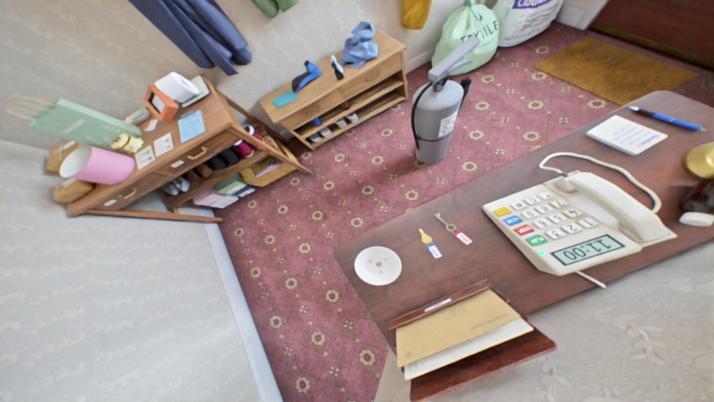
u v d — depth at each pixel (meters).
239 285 1.400
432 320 0.364
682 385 0.186
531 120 1.252
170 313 0.999
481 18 1.180
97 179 0.847
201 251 1.370
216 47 0.884
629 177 0.391
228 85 1.165
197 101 0.962
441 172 1.292
